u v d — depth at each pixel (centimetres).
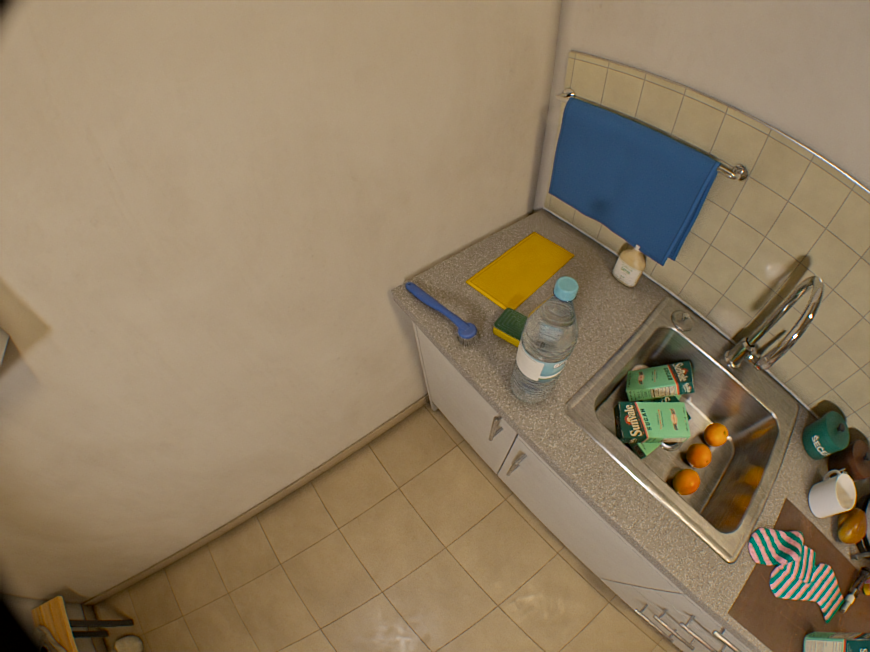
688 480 60.6
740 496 51.3
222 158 42.5
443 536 116.7
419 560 109.7
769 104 41.2
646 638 81.3
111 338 42.0
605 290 84.3
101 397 44.3
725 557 40.1
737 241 60.9
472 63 61.2
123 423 51.1
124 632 57.9
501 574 106.1
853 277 39.9
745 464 59.4
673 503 49.0
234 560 99.8
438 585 103.1
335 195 62.1
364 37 44.6
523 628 90.6
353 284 80.7
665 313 78.9
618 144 66.4
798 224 47.0
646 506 49.6
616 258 92.6
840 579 28.6
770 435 57.8
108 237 34.4
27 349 27.8
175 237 43.7
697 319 77.3
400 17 45.5
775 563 35.7
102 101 23.7
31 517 32.2
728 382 67.3
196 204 43.6
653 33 51.0
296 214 58.7
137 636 59.6
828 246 42.8
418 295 80.5
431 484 131.4
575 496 67.9
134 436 54.9
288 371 82.7
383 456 138.9
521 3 56.3
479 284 84.8
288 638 81.2
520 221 103.1
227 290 57.1
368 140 59.1
